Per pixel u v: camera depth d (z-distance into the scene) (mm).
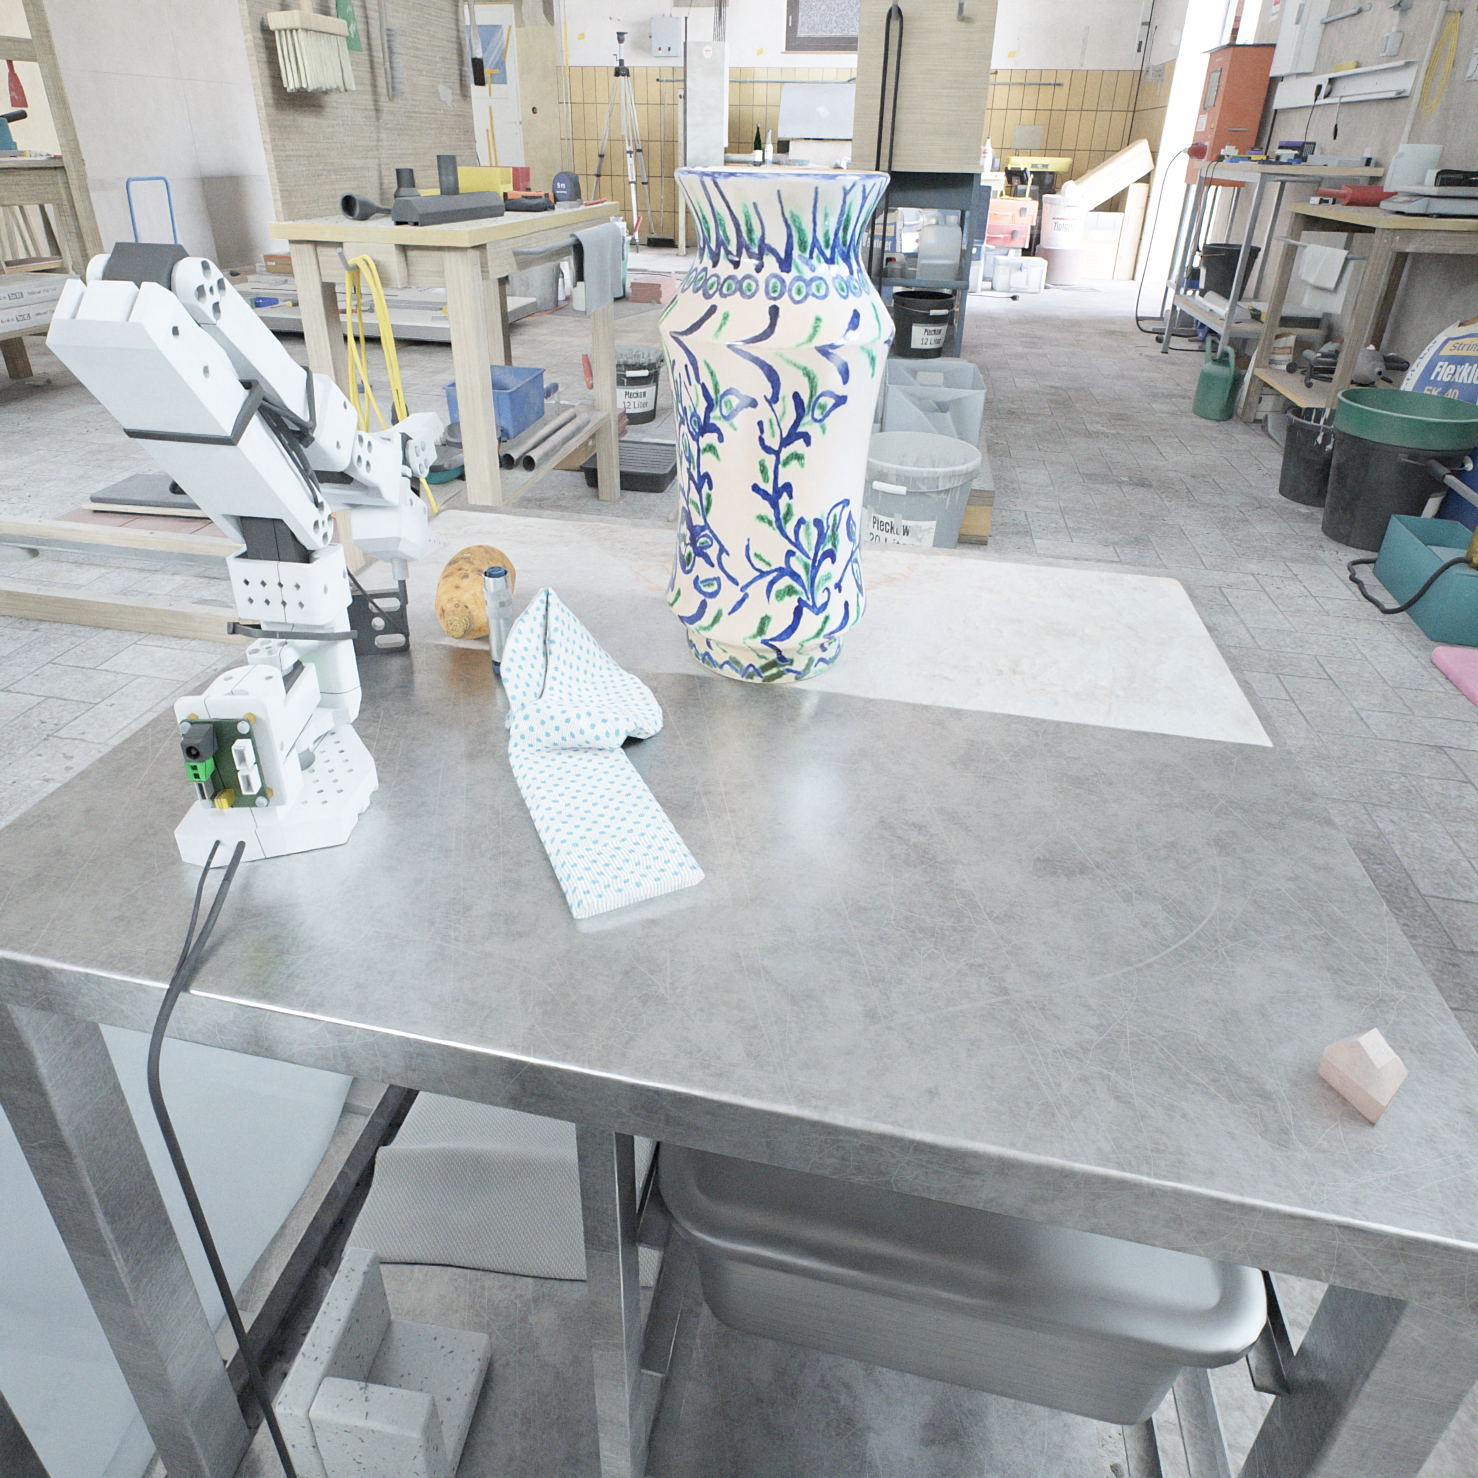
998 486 3249
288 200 1939
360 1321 698
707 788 535
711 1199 505
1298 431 3086
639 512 2959
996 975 417
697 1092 364
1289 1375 440
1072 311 6757
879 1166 359
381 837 492
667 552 842
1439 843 1609
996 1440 715
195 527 2735
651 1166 516
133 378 382
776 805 523
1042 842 499
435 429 658
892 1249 482
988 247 7989
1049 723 604
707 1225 488
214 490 449
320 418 480
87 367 379
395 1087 1077
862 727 595
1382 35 4154
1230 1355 442
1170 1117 357
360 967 414
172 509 2765
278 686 463
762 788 536
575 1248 832
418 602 744
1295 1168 340
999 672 661
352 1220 1020
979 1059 378
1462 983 1338
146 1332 587
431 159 2482
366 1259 713
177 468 437
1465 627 2239
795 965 420
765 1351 765
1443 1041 391
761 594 601
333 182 2080
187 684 1997
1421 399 2829
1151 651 693
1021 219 7856
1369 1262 328
